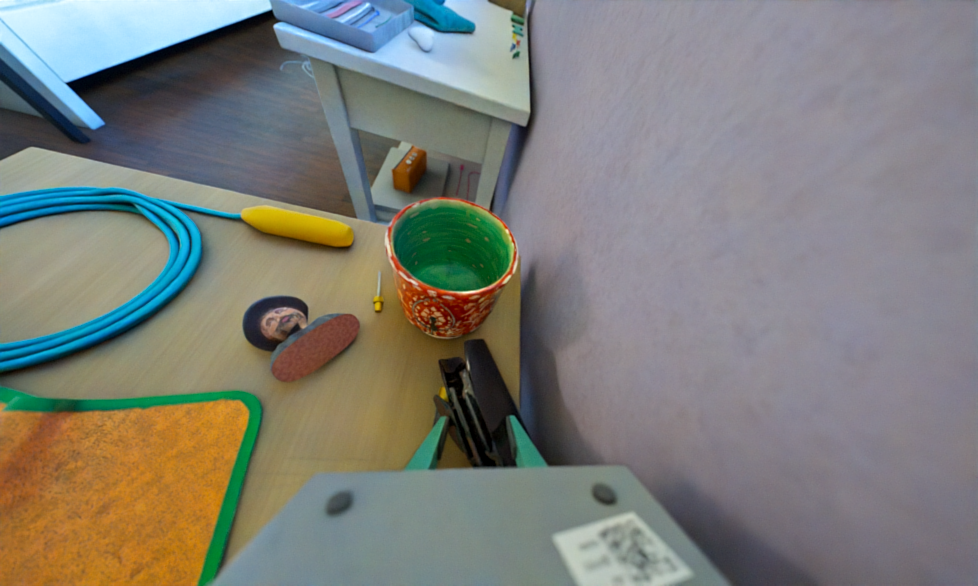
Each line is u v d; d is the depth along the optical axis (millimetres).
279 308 166
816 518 55
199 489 130
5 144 717
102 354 150
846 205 59
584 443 140
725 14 101
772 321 69
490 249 194
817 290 61
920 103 51
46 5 690
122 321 153
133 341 157
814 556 54
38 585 104
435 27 524
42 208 179
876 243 54
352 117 485
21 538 108
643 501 65
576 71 272
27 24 667
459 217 185
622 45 181
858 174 58
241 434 145
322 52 381
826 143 64
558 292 212
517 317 239
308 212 241
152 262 183
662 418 96
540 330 237
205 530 123
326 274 213
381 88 442
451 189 886
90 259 174
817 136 66
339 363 180
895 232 52
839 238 59
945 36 50
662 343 102
